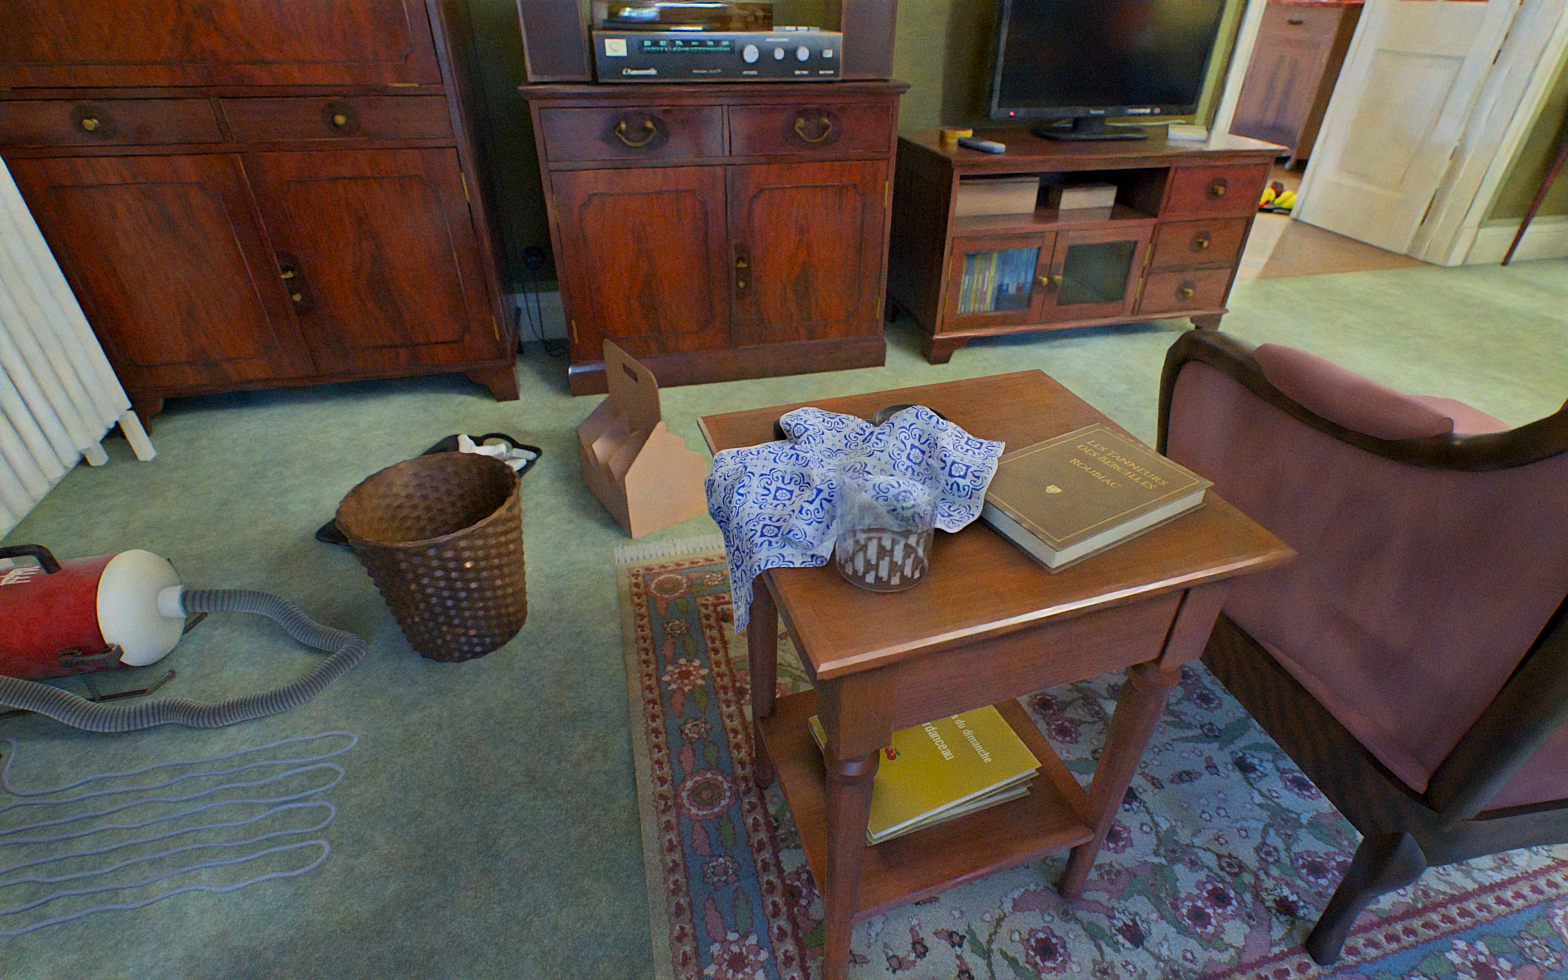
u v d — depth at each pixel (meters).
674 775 1.147
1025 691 0.685
